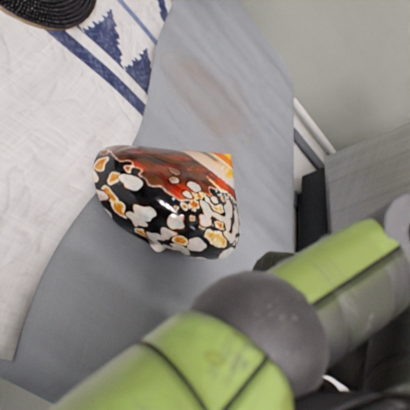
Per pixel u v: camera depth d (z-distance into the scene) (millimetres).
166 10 350
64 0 258
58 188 217
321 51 562
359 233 91
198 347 69
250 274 82
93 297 212
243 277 81
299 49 562
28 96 222
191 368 66
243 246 322
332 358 82
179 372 66
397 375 85
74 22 261
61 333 193
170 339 71
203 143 328
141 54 305
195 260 277
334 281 83
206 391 64
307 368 75
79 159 233
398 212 94
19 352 180
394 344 94
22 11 231
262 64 460
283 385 70
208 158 252
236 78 404
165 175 227
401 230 93
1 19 224
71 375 193
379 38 544
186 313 78
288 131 452
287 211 392
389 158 385
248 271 84
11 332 176
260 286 78
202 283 275
